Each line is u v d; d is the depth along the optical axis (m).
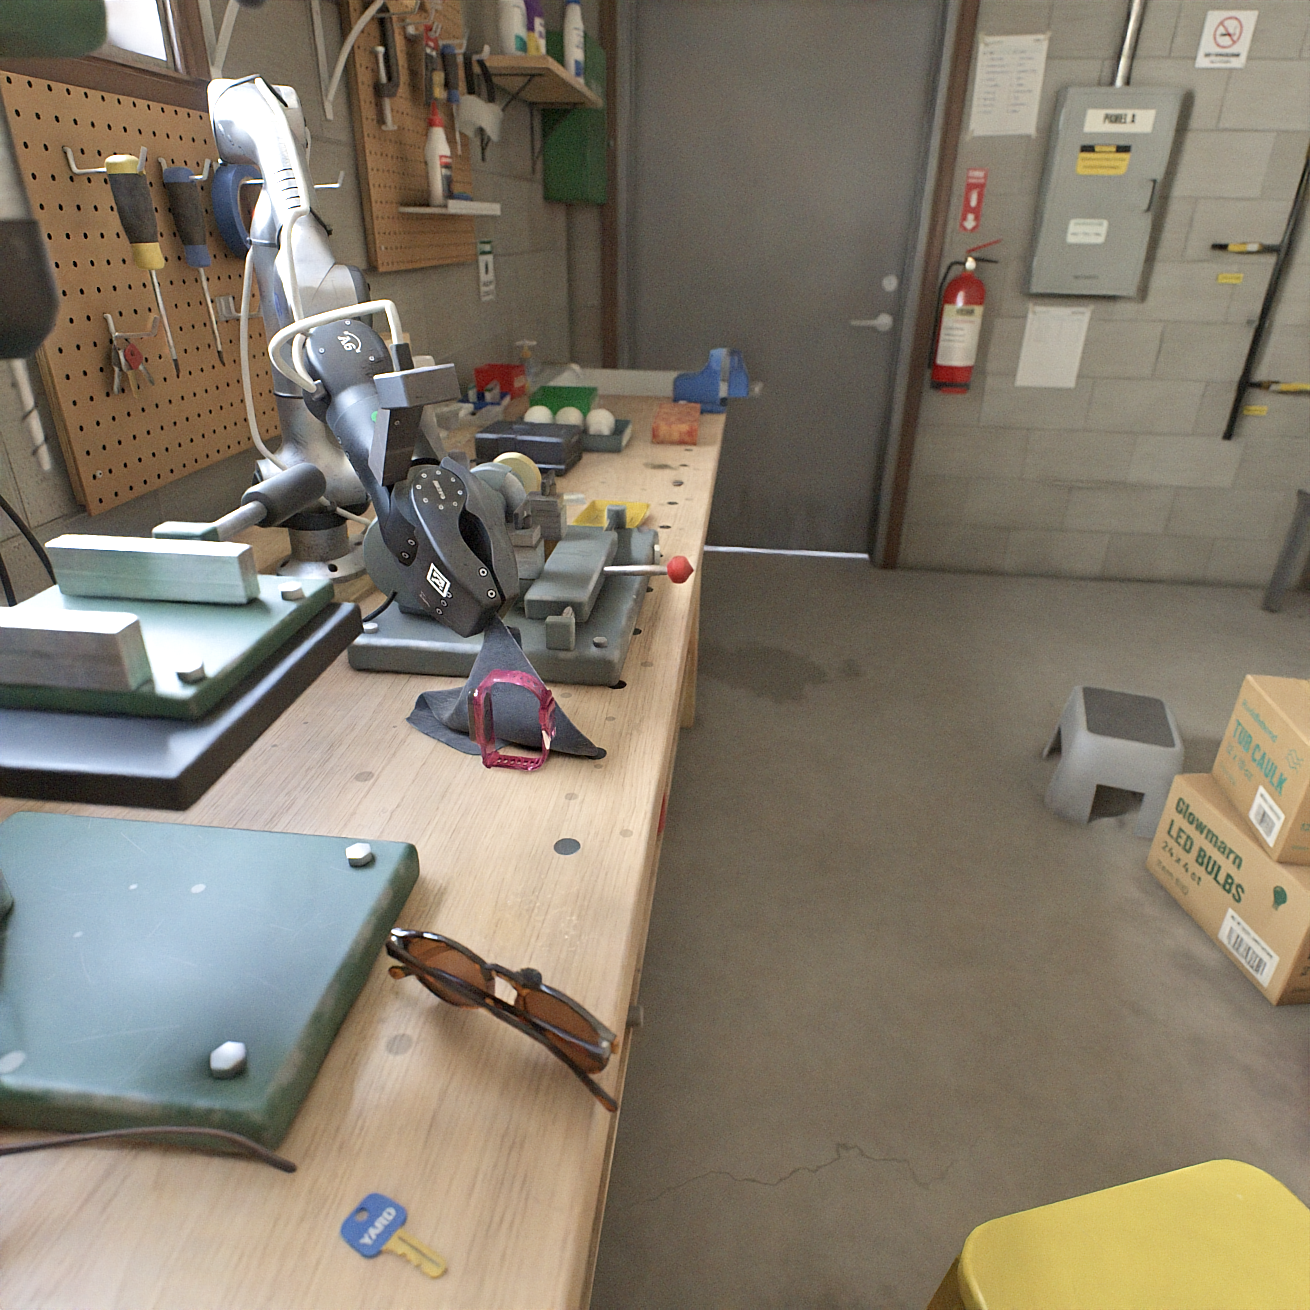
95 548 0.433
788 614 3.245
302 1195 0.387
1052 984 1.672
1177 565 3.569
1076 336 3.237
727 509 3.790
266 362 1.239
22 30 0.299
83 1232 0.372
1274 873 1.619
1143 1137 1.392
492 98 1.983
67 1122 0.402
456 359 2.116
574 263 3.307
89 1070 0.408
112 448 0.947
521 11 2.026
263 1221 0.377
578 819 0.635
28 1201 0.383
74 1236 0.370
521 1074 0.444
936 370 3.213
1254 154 2.940
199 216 1.014
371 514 1.280
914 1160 1.351
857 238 3.283
